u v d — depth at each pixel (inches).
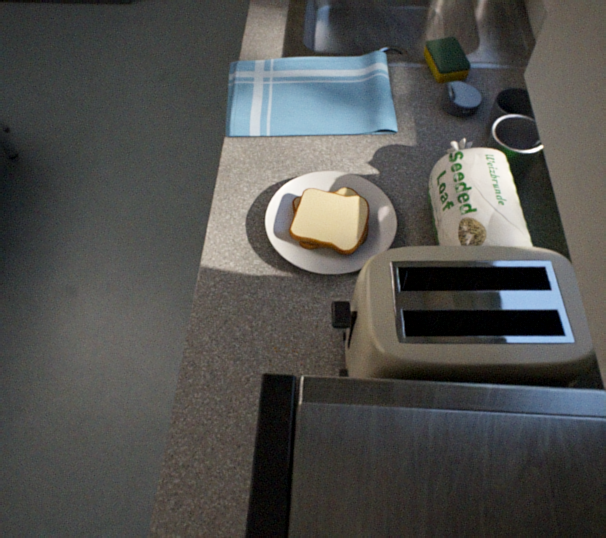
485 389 17.57
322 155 39.20
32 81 100.43
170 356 69.63
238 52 103.91
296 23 47.94
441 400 17.41
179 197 84.28
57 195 85.03
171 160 88.66
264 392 17.77
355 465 16.37
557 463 16.27
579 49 8.48
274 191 37.42
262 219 36.10
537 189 37.01
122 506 59.90
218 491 26.80
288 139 40.17
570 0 8.88
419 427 16.95
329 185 36.98
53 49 105.62
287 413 17.37
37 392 67.36
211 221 36.10
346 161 38.83
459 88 41.37
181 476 27.23
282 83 43.32
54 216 82.72
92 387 67.56
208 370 30.31
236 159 39.17
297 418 17.24
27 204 84.15
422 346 22.70
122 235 80.47
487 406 17.27
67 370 68.88
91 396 66.93
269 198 37.09
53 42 106.86
